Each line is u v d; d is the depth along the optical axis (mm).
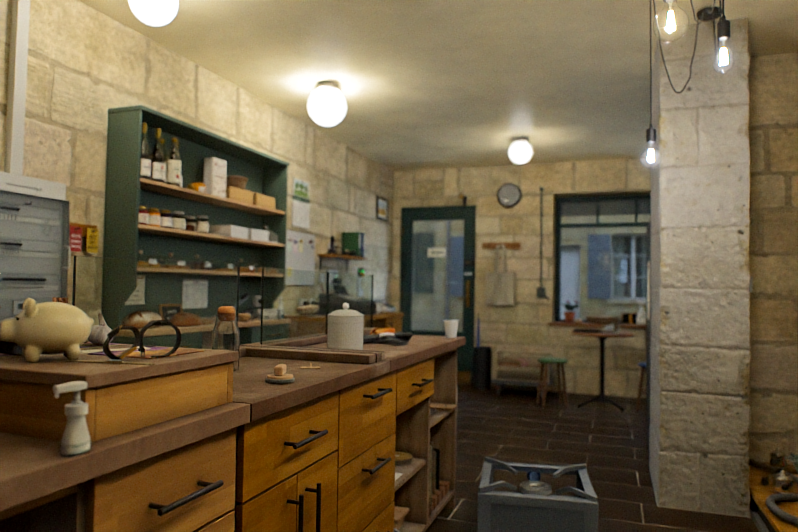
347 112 4982
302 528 1447
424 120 5186
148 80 3529
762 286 3575
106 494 938
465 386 7005
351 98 4613
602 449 4308
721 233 3120
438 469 2961
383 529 2082
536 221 6858
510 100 4596
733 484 3056
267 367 1837
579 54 3668
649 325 4150
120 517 965
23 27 2718
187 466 1119
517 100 4592
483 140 5859
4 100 2683
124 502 973
